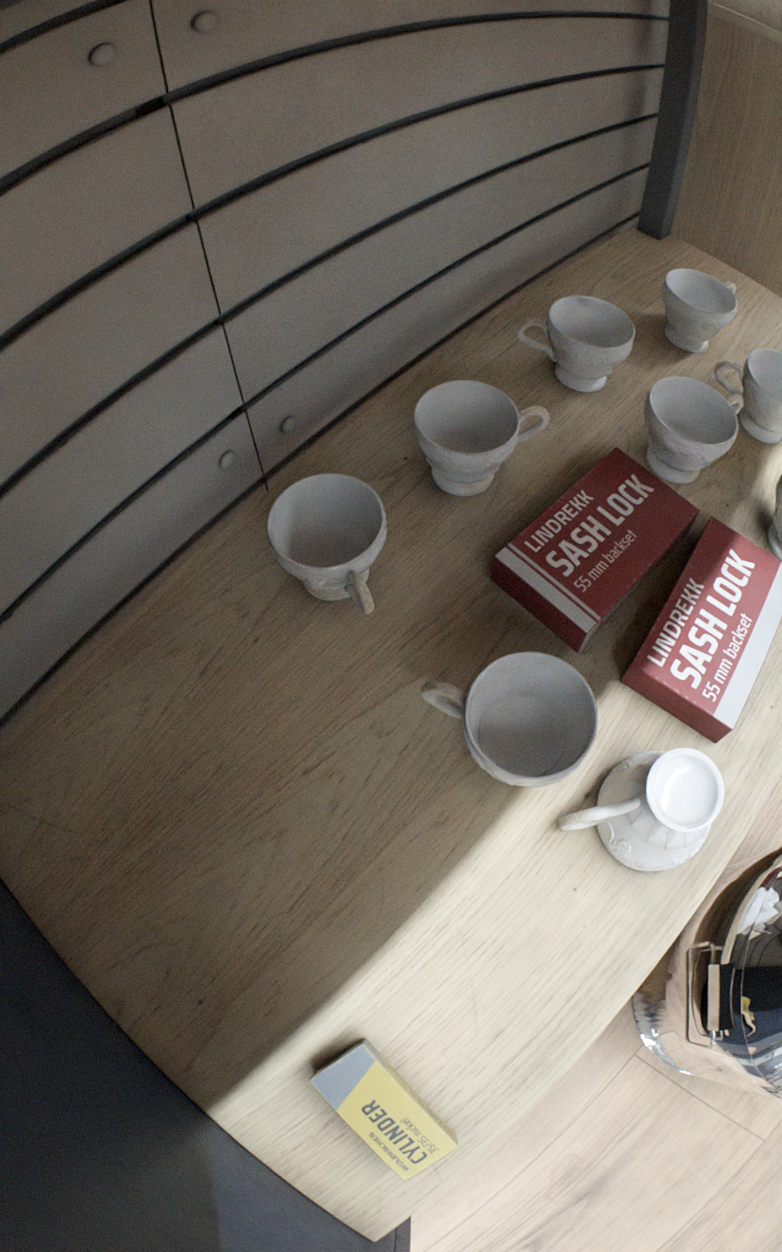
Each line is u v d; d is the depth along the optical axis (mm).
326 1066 396
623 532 548
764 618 510
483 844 481
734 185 735
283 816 496
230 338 503
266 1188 342
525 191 647
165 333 449
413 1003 434
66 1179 202
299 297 528
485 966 443
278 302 514
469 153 538
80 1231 168
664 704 510
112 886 474
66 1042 337
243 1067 414
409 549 589
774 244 766
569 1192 539
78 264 351
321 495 551
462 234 627
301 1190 369
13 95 222
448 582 574
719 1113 562
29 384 385
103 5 210
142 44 252
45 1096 260
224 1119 396
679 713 505
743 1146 535
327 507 559
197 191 377
